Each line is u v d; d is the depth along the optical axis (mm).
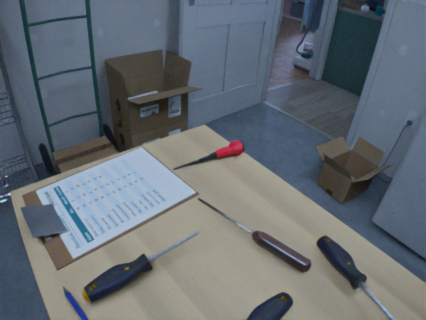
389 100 1825
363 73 3085
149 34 1919
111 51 1813
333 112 2789
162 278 465
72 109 1839
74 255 479
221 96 2384
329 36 3231
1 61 1106
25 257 1269
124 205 588
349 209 1694
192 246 523
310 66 3655
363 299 443
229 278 473
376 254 521
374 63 1812
